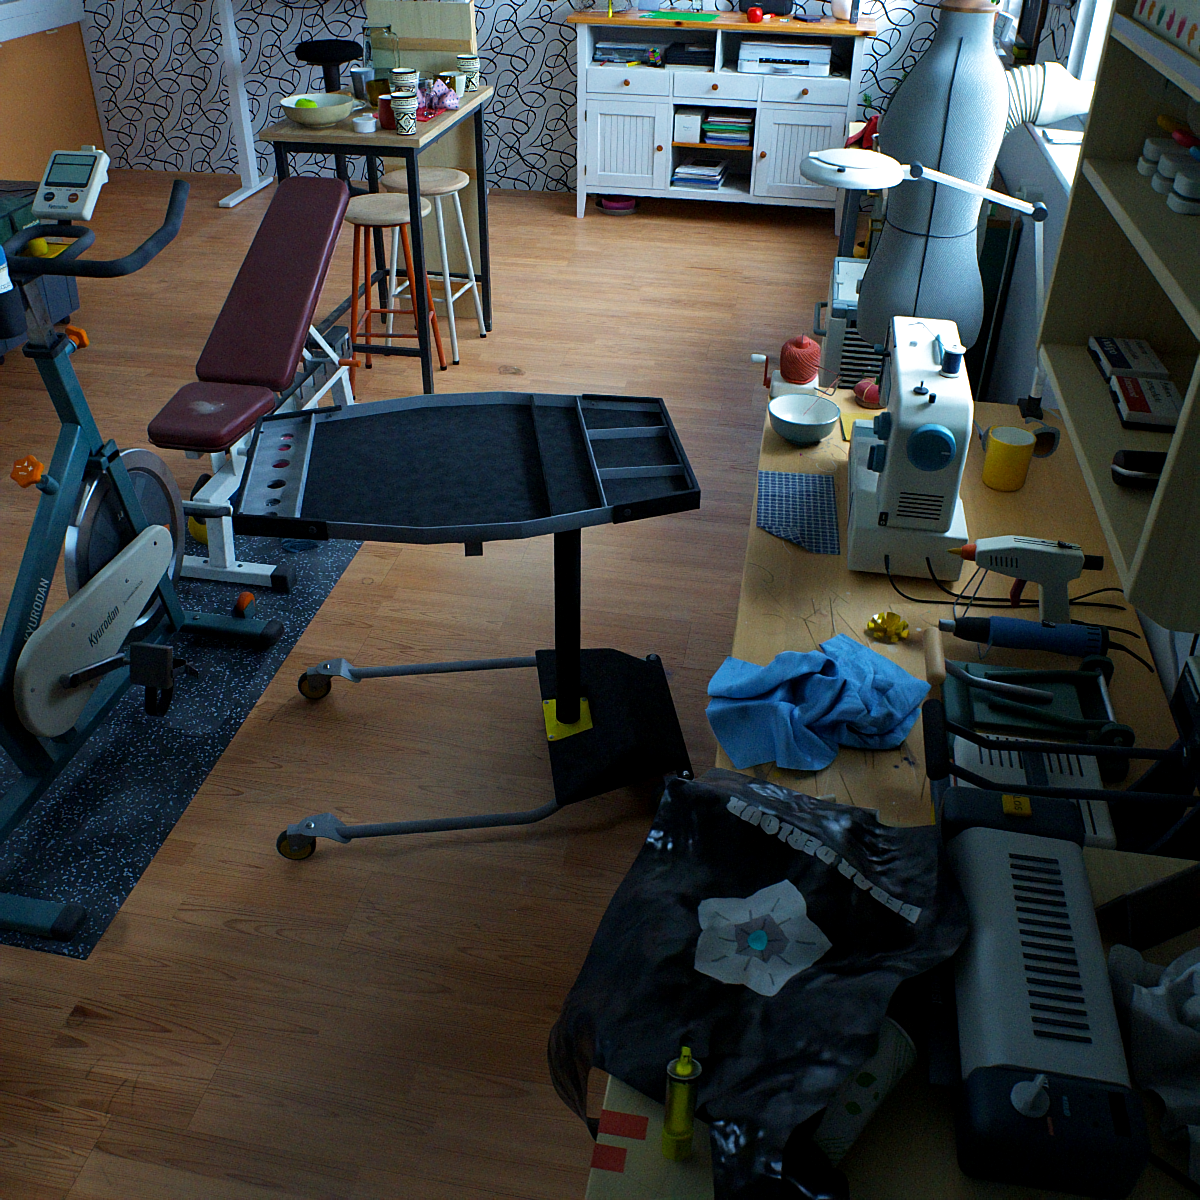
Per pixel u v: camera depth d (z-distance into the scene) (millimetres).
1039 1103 782
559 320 4674
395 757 2499
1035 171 2897
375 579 3079
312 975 2024
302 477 1999
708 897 1009
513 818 2253
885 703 1479
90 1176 1709
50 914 2048
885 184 2003
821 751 1429
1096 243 1364
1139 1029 873
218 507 2851
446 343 4458
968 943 921
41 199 2179
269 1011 1960
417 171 3490
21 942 2058
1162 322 1401
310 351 3899
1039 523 1913
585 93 5534
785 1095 787
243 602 2816
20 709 2132
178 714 2592
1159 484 925
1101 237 1359
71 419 2284
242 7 6019
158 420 2768
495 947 2082
